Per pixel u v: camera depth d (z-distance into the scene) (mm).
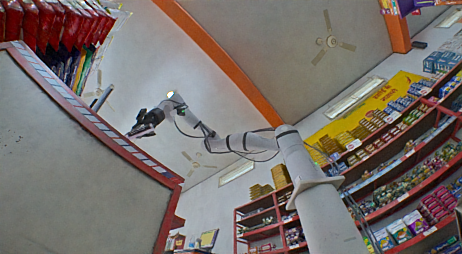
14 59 155
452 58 822
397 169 1075
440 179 705
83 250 151
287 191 1811
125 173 306
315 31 2091
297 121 3154
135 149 360
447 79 869
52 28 294
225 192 3272
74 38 382
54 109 221
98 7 469
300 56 2369
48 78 223
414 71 1513
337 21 1940
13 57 152
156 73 2562
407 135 1100
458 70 772
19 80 163
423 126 1025
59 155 198
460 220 298
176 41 2247
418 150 908
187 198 4289
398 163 982
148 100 2880
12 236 79
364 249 174
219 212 2928
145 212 289
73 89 599
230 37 2232
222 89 2771
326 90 2713
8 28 152
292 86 2705
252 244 1918
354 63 2339
